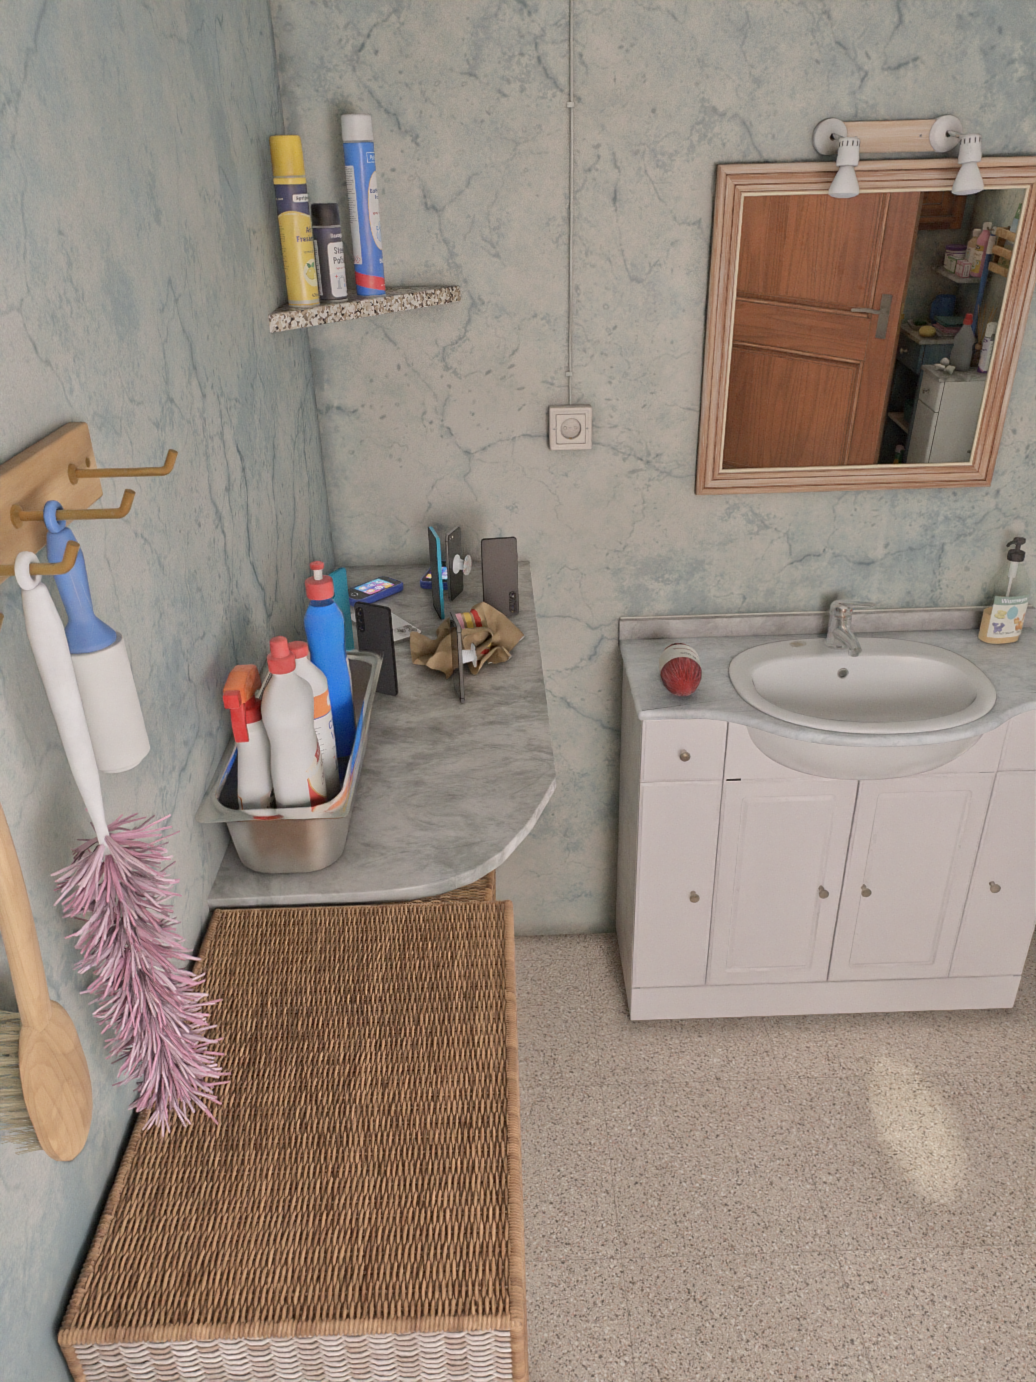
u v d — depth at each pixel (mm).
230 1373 801
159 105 1122
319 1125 929
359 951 1133
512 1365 795
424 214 1862
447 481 2098
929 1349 1735
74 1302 790
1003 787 2083
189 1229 843
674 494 2121
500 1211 851
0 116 759
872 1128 2127
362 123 1666
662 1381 1700
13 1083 664
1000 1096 2191
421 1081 971
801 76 1771
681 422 2051
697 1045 2336
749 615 2246
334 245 1703
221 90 1381
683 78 1769
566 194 1851
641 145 1816
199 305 1249
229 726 1324
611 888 2610
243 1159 902
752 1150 2088
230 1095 964
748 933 2255
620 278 1920
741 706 1974
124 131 1013
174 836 1097
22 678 766
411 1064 989
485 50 1743
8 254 764
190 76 1241
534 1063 2301
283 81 1759
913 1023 2379
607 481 2105
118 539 964
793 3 1721
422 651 1752
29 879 767
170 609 1107
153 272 1085
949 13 1732
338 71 1754
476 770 1444
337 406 2022
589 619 2252
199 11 1288
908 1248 1894
